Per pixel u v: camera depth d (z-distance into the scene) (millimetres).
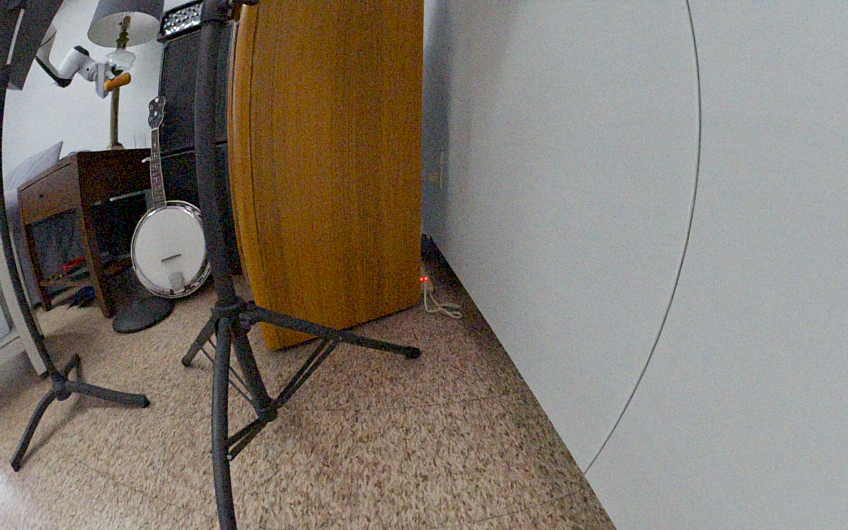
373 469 350
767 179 72
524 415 448
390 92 583
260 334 660
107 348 473
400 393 508
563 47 223
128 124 901
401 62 572
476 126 516
